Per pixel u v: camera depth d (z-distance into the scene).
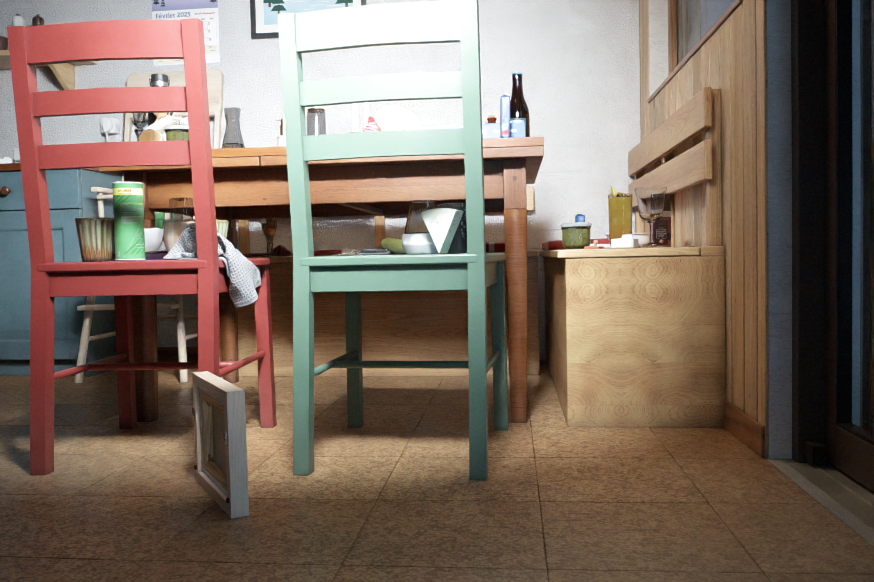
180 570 1.110
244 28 3.276
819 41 1.543
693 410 1.936
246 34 3.277
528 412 2.166
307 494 1.458
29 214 1.623
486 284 1.649
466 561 1.123
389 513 1.341
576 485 1.478
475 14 1.469
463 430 1.962
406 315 2.859
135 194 1.735
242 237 3.288
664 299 1.931
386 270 1.581
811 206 1.560
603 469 1.582
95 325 3.061
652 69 2.921
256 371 2.928
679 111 2.174
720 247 1.911
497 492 1.446
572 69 3.146
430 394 2.480
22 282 3.001
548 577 1.063
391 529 1.262
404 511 1.350
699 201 2.170
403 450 1.775
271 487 1.507
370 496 1.438
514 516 1.312
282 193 2.083
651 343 1.939
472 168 1.515
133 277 1.638
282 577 1.080
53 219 2.974
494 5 3.166
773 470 1.546
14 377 3.034
